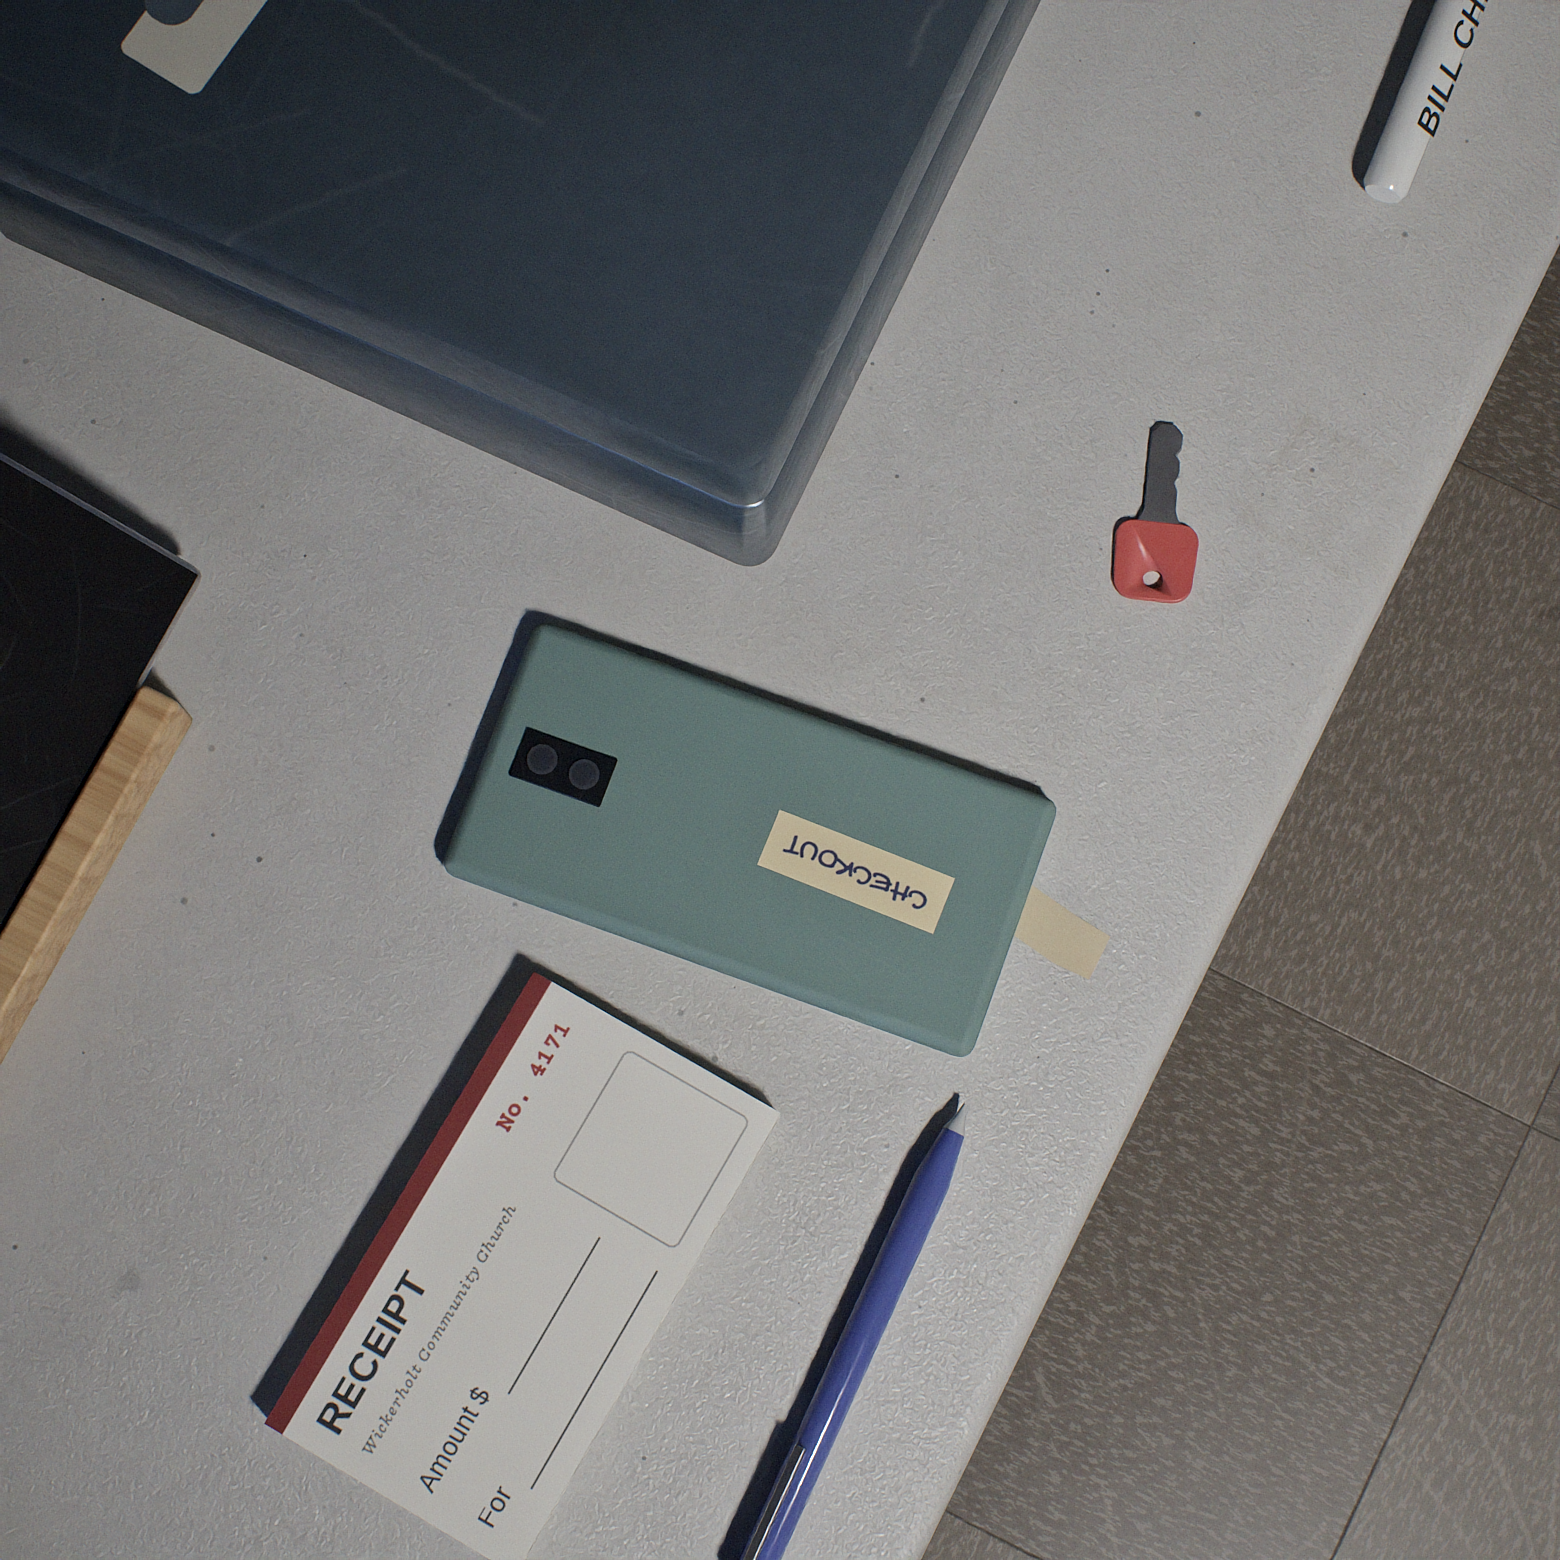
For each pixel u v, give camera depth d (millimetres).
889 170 749
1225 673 817
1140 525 823
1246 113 849
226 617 824
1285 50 853
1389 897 1550
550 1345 774
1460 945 1545
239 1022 801
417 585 825
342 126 753
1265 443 830
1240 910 1550
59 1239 791
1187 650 818
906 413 833
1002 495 828
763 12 758
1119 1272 1514
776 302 743
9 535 786
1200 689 816
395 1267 778
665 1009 801
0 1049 792
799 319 742
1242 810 809
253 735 817
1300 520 825
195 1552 774
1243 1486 1492
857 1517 774
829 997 791
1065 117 849
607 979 802
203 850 811
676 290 744
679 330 742
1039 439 831
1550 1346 1504
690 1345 783
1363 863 1554
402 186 750
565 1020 790
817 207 748
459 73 756
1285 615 820
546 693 808
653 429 737
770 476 751
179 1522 776
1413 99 835
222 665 821
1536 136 846
